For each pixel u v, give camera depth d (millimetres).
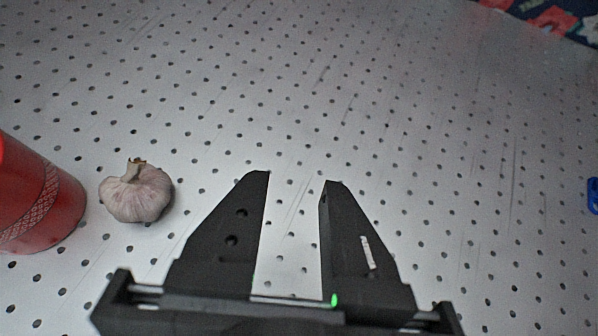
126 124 298
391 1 454
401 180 311
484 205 311
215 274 110
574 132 378
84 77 316
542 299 273
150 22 366
